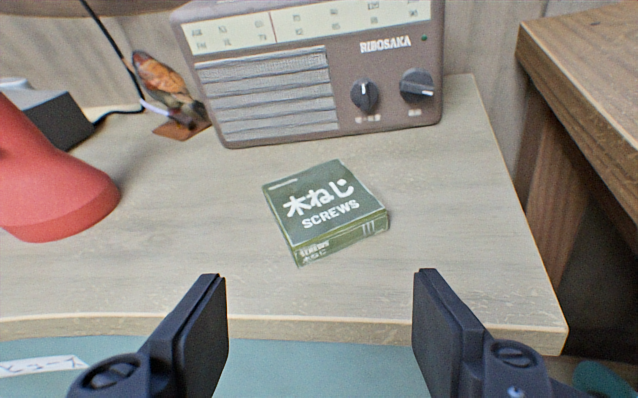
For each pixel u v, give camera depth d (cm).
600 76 28.9
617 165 23.4
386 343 23.1
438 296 10.6
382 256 25.6
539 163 44.4
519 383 7.4
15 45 56.5
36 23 53.9
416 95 35.4
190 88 56.4
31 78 59.4
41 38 55.1
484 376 7.6
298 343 25.4
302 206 28.0
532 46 38.7
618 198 23.4
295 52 34.0
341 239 26.0
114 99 59.6
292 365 27.6
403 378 26.5
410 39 33.2
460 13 45.0
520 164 50.9
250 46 34.0
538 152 43.7
